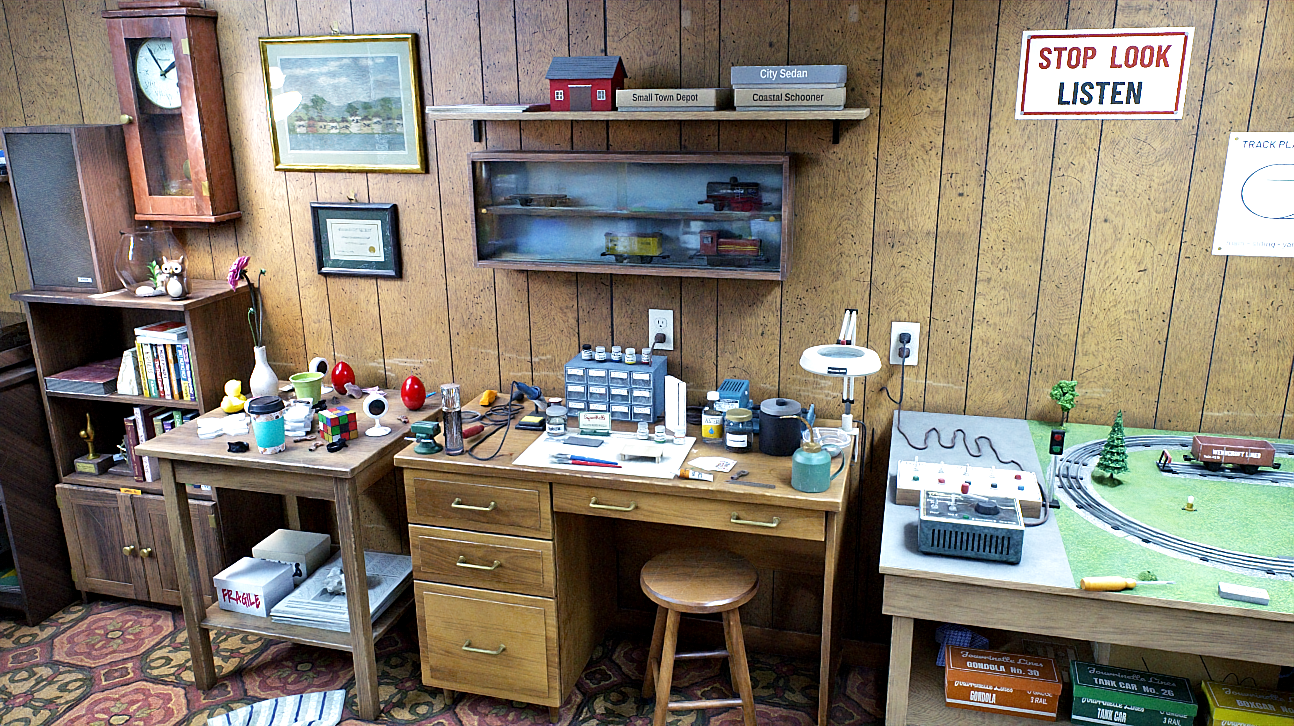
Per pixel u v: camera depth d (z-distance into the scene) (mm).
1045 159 2304
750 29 2404
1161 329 2339
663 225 2592
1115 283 2338
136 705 2669
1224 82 2161
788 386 2635
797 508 2154
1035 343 2428
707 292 2623
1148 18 2167
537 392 2560
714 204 2468
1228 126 2183
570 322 2758
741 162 2371
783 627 2845
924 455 2246
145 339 2830
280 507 3234
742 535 2743
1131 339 2364
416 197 2780
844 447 2409
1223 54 2147
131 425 2959
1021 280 2395
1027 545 1810
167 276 2748
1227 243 2248
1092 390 2422
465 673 2535
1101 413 2431
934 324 2482
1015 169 2328
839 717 2581
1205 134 2199
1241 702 2111
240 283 2972
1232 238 2242
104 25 2903
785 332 2595
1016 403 2481
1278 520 1898
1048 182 2316
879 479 2638
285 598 2707
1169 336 2338
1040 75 2256
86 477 3058
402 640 2963
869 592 2739
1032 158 2311
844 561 2654
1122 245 2311
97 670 2831
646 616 2949
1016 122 2299
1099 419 2437
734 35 2418
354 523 2435
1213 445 2083
